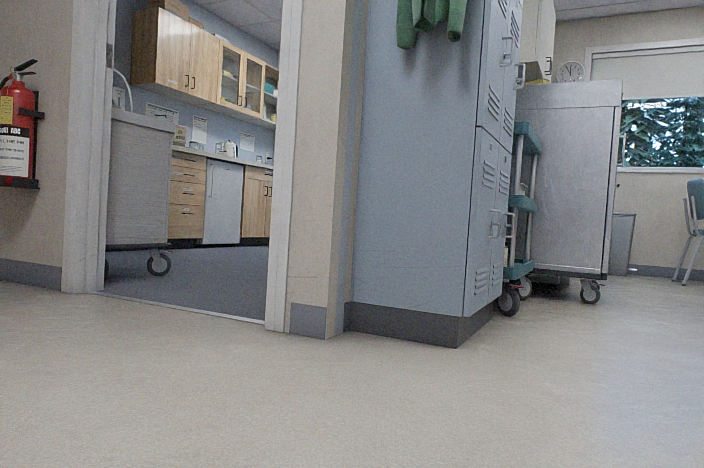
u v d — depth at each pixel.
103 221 2.157
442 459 0.814
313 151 1.568
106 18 2.084
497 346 1.602
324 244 1.552
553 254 2.699
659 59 4.761
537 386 1.221
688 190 4.178
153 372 1.149
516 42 1.925
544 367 1.393
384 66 1.634
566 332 1.890
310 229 1.574
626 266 4.539
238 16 5.516
